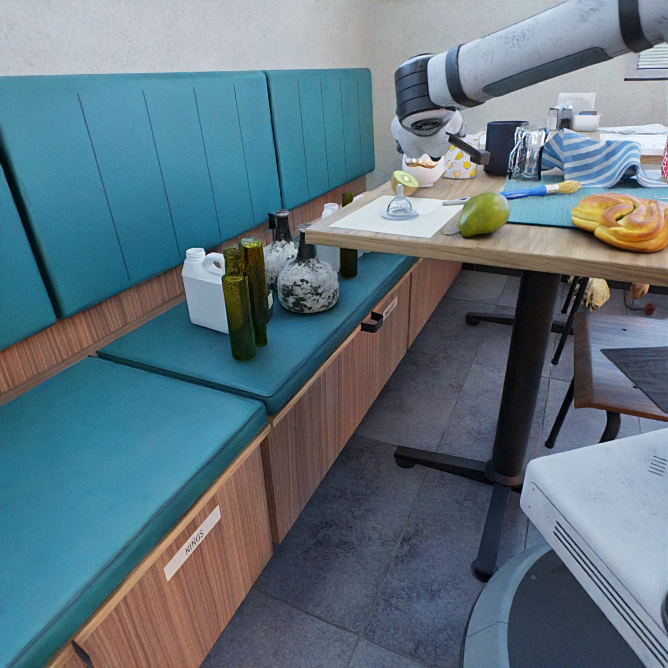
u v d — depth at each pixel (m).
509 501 1.249
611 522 0.491
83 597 0.555
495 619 0.731
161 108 1.195
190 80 1.269
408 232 0.755
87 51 1.056
